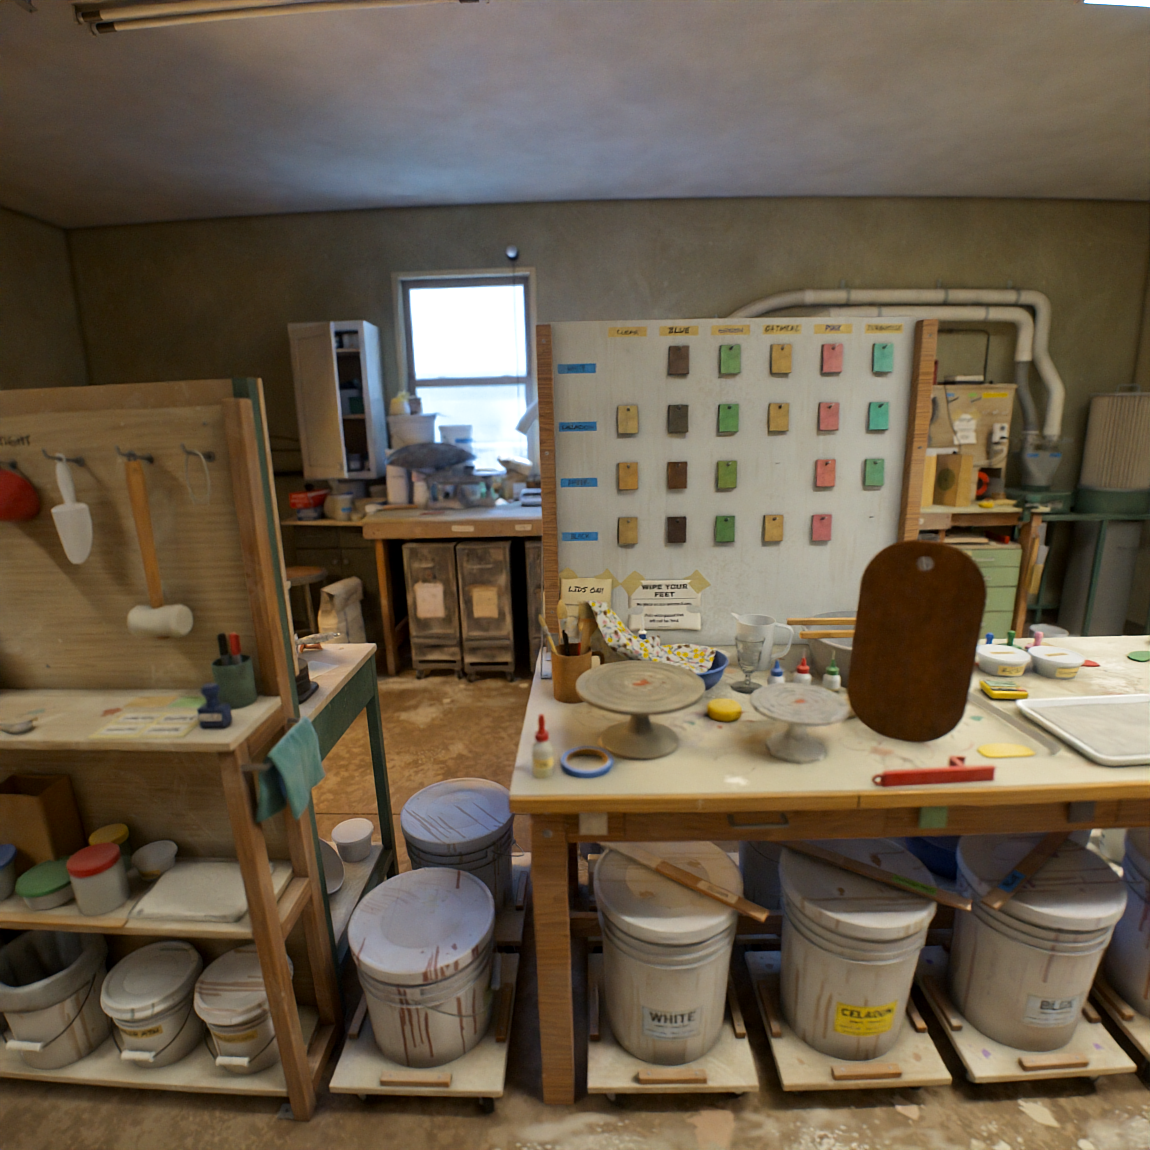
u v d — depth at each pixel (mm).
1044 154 3041
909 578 1173
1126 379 3918
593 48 2169
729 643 1791
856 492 1682
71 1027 1283
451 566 3431
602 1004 1449
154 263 3867
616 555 1737
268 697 1221
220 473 1160
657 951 1214
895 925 1174
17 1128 1235
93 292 3913
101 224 3785
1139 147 2909
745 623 1662
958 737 1248
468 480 3697
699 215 3752
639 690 1212
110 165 2944
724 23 2028
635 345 1605
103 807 1340
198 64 2152
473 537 3631
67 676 1266
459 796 1804
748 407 1636
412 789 2516
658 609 1768
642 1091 1259
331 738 1504
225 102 2432
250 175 3182
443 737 2935
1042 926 1203
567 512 1711
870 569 1205
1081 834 1599
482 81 2373
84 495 1174
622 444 1665
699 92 2488
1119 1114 1222
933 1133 1220
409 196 3598
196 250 3846
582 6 1932
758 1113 1280
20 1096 1303
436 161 3118
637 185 3520
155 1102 1306
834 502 1690
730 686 1523
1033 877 1285
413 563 3441
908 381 1611
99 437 1147
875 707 1255
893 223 3736
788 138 2919
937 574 1147
